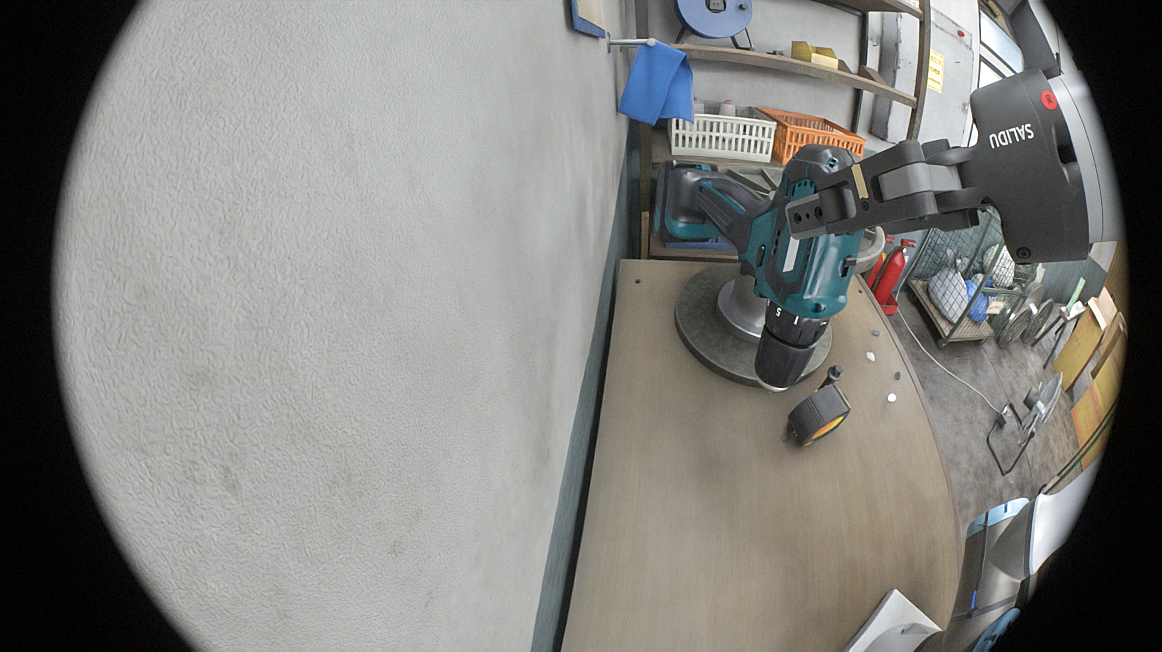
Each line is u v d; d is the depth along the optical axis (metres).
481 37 0.095
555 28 0.181
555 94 0.198
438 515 0.084
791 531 0.287
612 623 0.235
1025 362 0.879
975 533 0.090
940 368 1.153
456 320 0.103
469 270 0.110
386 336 0.070
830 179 0.108
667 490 0.361
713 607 0.235
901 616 0.119
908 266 1.528
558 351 0.243
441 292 0.094
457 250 0.102
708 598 0.245
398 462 0.070
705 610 0.234
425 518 0.077
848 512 0.282
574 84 0.251
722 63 1.117
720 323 0.541
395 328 0.073
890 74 0.829
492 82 0.111
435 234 0.089
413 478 0.075
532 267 0.178
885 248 1.499
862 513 0.273
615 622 0.236
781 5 0.871
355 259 0.059
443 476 0.090
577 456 0.340
